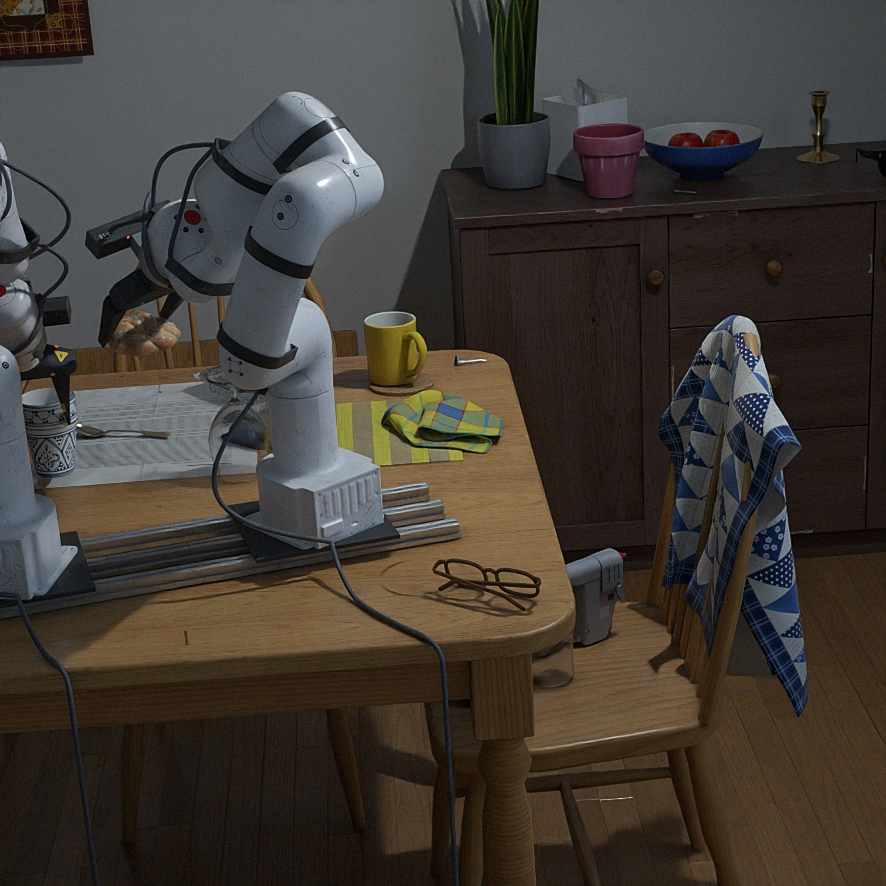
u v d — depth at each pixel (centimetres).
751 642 262.3
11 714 214.5
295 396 222.8
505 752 218.8
